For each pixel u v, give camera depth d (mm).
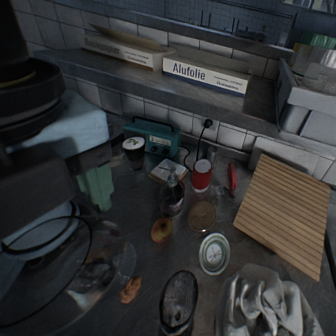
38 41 823
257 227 530
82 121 102
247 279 396
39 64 101
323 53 235
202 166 601
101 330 322
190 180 664
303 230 522
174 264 430
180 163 729
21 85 70
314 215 543
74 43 778
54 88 84
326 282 466
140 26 667
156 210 537
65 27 751
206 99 362
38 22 773
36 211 81
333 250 541
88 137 109
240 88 413
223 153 819
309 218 538
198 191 627
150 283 391
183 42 656
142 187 595
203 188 615
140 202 548
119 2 3563
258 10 4417
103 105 917
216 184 674
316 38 318
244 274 431
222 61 442
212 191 641
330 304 427
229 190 615
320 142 265
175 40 660
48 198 84
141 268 410
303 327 366
